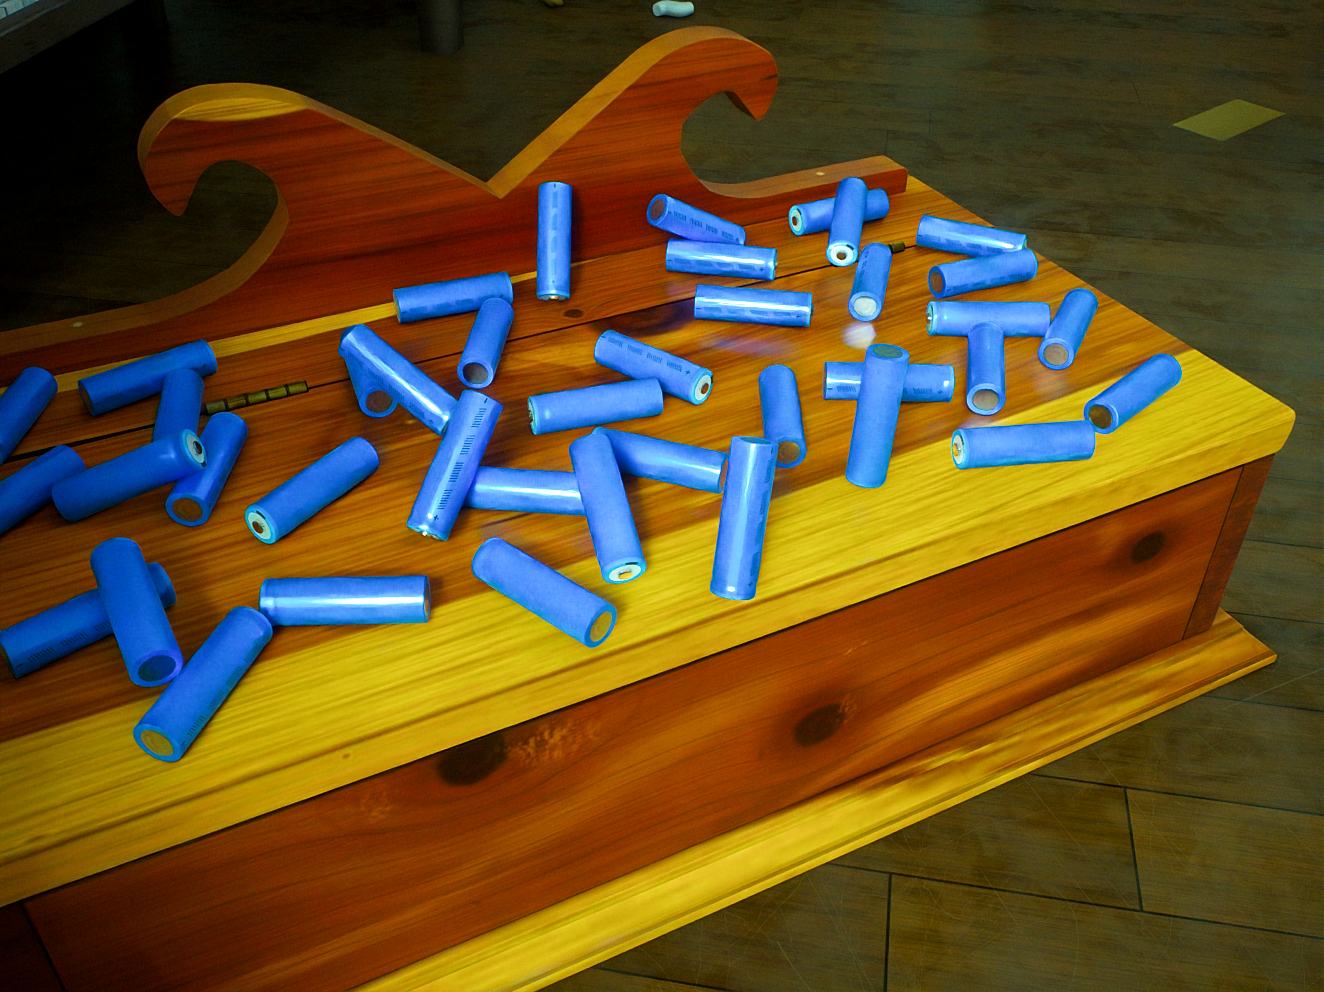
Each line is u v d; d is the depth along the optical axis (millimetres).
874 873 455
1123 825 473
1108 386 489
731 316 519
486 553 383
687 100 548
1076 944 432
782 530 414
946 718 476
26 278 815
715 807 436
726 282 554
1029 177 967
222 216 893
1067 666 497
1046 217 908
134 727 327
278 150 478
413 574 394
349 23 1259
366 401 459
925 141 1023
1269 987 420
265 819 339
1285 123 1069
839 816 462
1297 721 517
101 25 1247
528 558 380
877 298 520
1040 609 464
